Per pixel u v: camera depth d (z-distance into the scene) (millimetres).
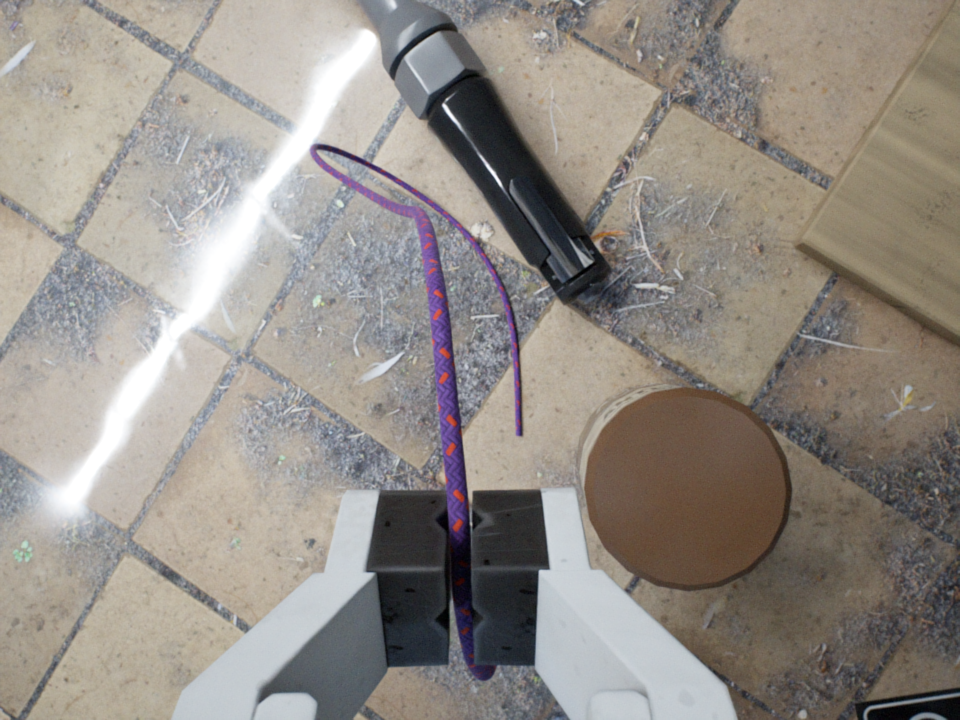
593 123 361
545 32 364
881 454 347
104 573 382
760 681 351
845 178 334
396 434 368
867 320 348
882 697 345
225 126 379
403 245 369
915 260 331
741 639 352
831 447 349
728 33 356
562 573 87
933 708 343
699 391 249
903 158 332
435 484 366
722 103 356
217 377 378
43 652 384
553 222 327
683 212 357
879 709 345
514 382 361
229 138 379
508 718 361
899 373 347
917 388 346
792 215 352
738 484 245
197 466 378
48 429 386
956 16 331
